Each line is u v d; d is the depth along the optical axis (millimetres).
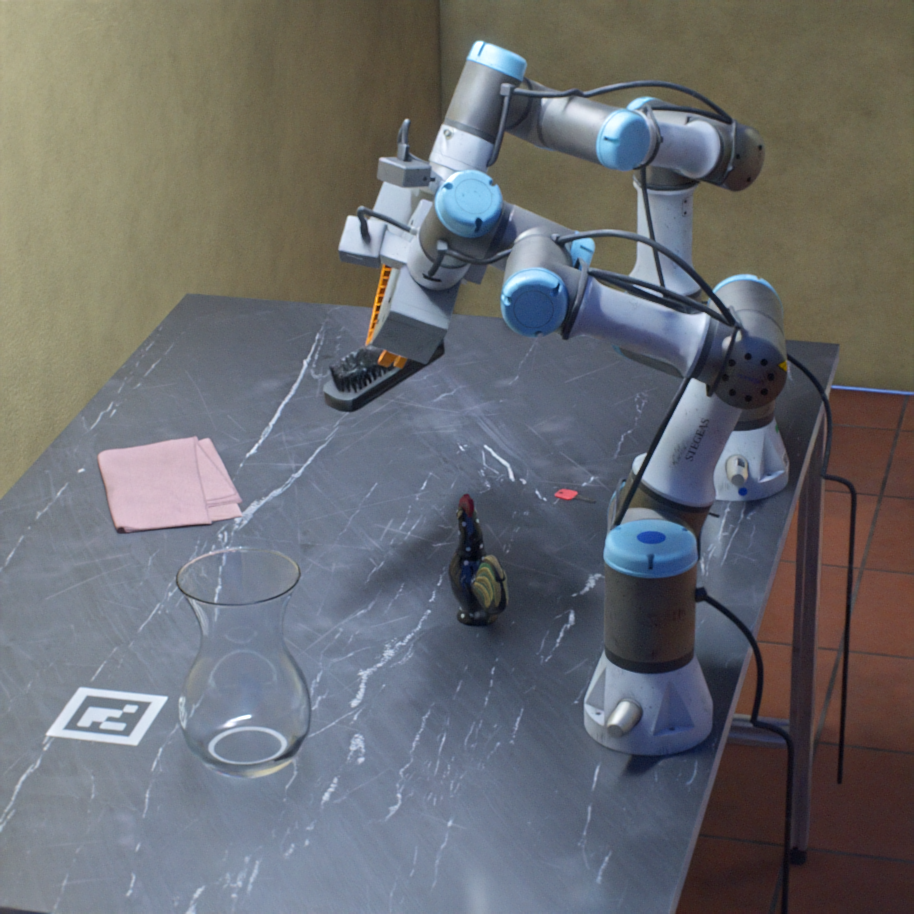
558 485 3198
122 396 3459
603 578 2981
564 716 2711
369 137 4909
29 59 3378
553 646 2842
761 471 3154
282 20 4353
